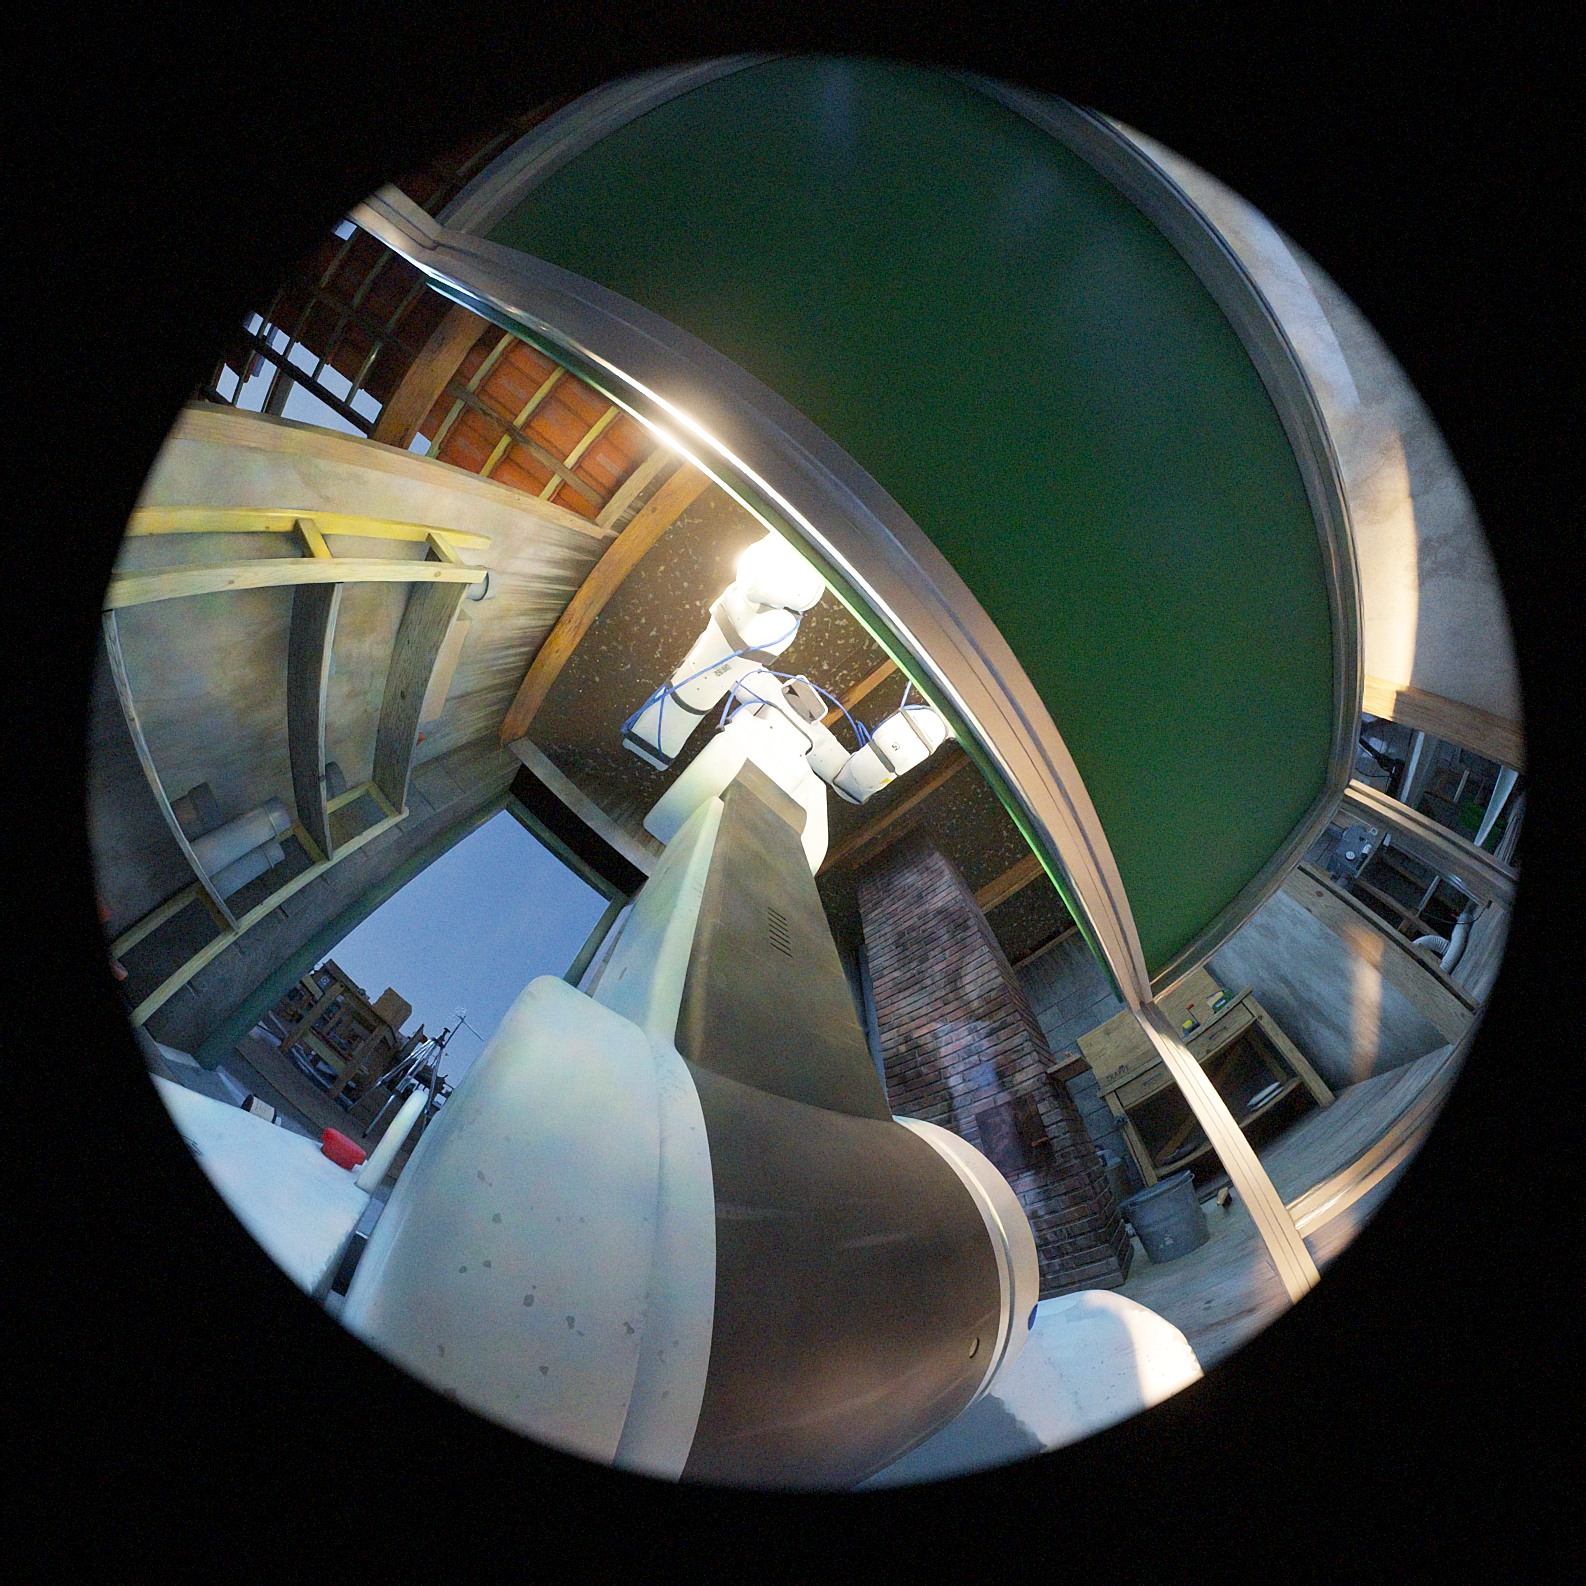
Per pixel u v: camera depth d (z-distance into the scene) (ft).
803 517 0.577
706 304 0.437
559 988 0.218
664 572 5.104
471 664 3.608
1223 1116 0.588
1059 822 0.831
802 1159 0.184
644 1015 0.290
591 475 4.098
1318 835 0.922
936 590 0.626
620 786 7.552
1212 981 4.425
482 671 3.950
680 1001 0.335
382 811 2.772
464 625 2.369
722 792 1.214
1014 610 0.771
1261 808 1.008
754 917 0.574
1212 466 0.486
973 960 5.441
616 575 4.673
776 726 2.062
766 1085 0.283
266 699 0.932
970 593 0.621
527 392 2.745
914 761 1.909
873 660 7.218
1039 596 0.751
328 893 1.859
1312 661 0.677
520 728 5.709
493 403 2.642
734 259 0.364
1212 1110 0.665
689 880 0.561
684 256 0.344
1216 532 0.582
